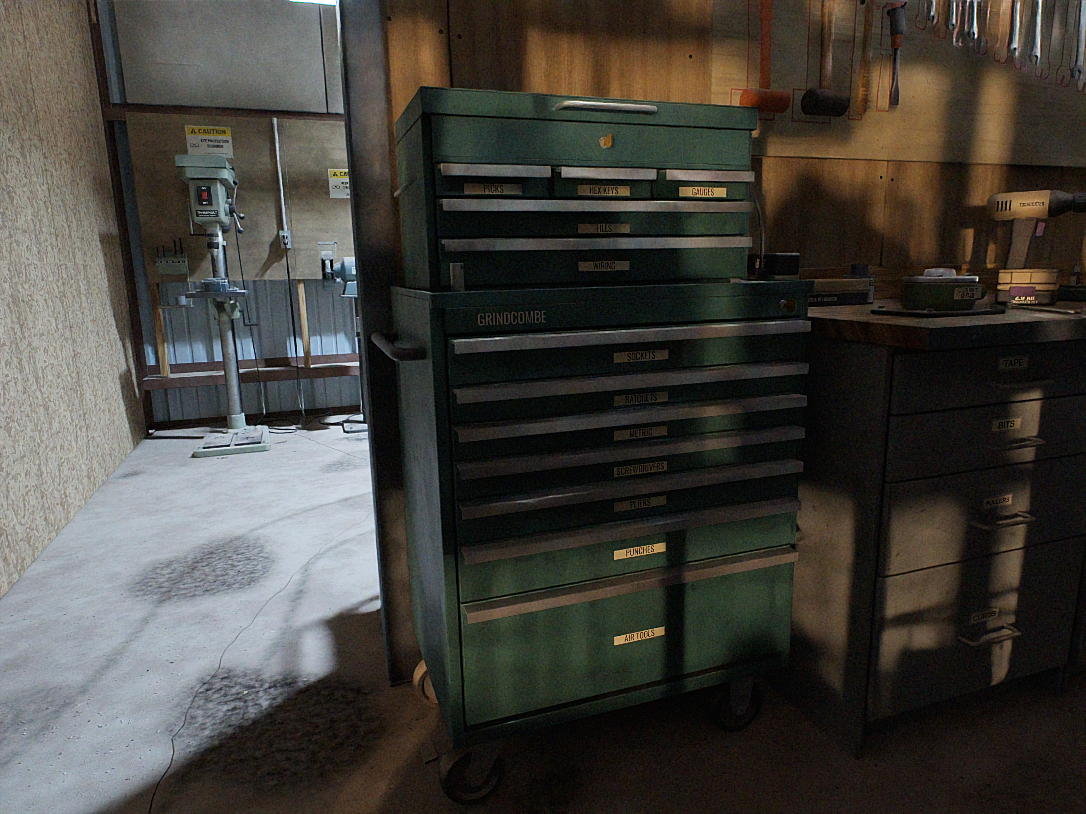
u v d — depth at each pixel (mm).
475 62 1521
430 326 1092
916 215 2003
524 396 1118
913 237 2013
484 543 1173
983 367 1337
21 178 2713
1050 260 2214
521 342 1100
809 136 1813
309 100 4530
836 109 1743
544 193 1256
